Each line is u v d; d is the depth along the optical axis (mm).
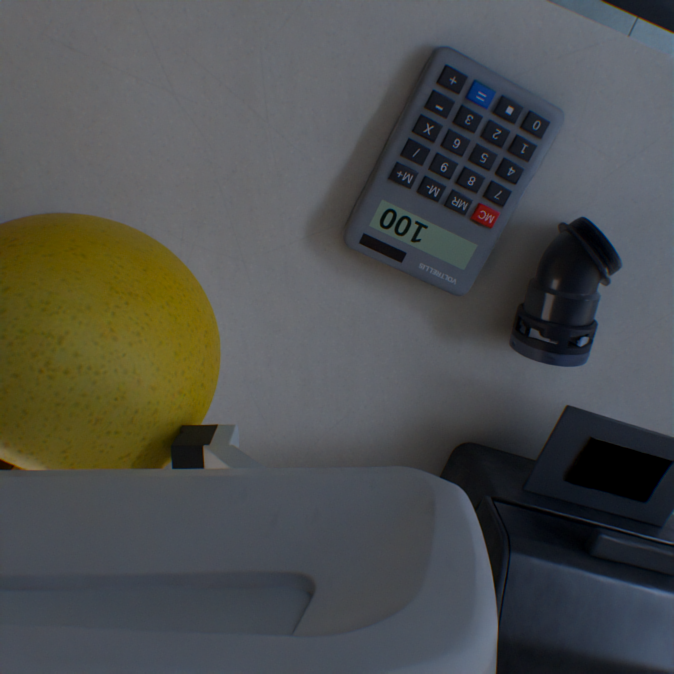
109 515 115
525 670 424
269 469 134
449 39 438
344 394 532
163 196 462
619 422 485
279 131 451
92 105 436
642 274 513
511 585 424
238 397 526
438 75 434
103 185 456
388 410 541
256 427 537
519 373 538
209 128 447
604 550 449
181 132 447
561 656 424
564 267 457
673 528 533
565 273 457
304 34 430
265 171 461
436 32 436
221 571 99
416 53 440
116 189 457
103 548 105
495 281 506
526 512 472
